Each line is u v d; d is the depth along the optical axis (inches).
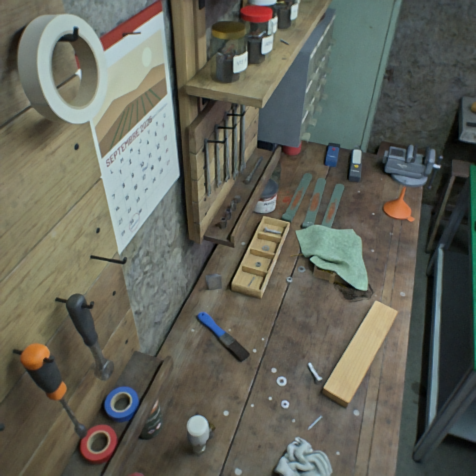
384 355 49.97
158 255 44.92
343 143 81.14
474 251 69.53
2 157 19.77
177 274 51.00
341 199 69.41
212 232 49.86
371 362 49.11
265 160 60.01
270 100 59.09
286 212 66.72
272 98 58.82
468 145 108.97
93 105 21.15
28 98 18.77
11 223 21.26
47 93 18.46
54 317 26.44
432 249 111.01
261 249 61.02
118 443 33.43
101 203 28.29
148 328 46.60
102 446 33.26
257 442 42.93
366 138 79.21
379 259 60.45
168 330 52.53
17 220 21.59
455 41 95.93
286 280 57.38
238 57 35.86
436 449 76.60
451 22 94.11
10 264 21.87
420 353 89.92
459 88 101.73
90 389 32.97
